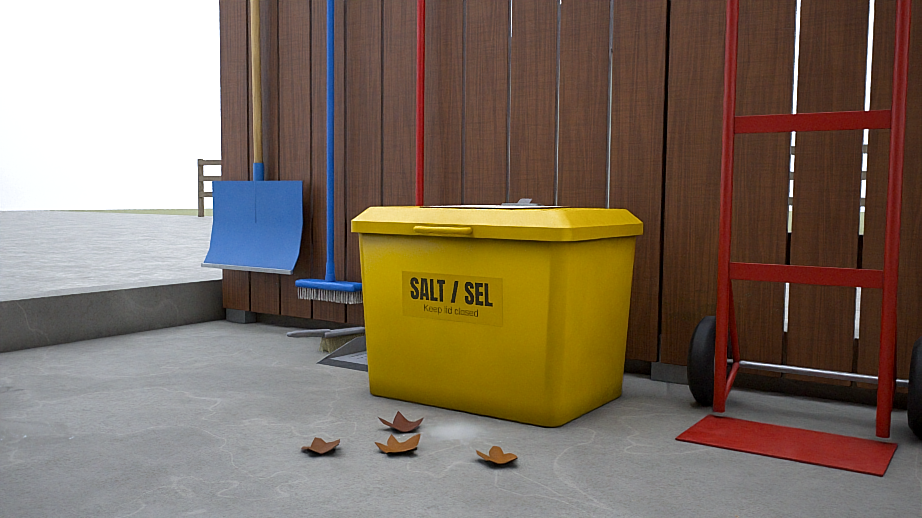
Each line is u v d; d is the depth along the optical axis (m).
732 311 1.774
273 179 2.818
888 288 1.541
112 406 1.806
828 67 1.826
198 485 1.314
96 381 2.042
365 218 1.868
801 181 1.871
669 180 2.042
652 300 2.085
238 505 1.231
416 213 1.804
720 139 1.967
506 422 1.708
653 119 2.056
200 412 1.764
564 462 1.456
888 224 1.537
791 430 1.651
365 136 2.579
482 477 1.375
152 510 1.209
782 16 1.873
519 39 2.255
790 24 1.865
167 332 2.761
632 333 2.120
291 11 2.726
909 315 1.765
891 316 1.542
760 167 1.919
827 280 1.608
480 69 2.330
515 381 1.696
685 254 2.030
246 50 2.857
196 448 1.516
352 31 2.584
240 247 2.838
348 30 2.593
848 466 1.433
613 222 1.777
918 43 1.726
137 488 1.309
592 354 1.770
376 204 2.570
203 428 1.645
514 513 1.221
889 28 1.755
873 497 1.300
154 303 2.809
